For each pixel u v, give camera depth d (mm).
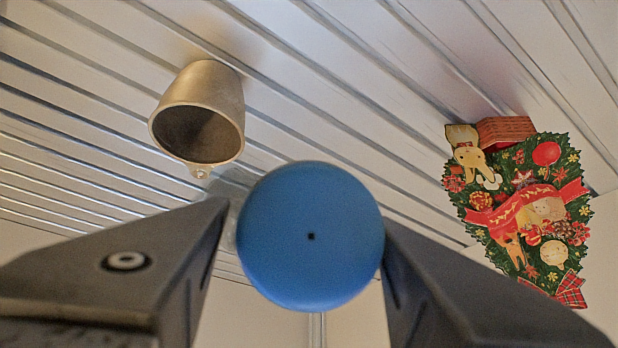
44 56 303
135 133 382
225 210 99
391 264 91
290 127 373
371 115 358
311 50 298
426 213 512
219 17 275
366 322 714
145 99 343
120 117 362
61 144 397
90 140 391
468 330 53
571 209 280
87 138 388
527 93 332
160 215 83
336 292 85
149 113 358
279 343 741
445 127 363
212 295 699
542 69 310
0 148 403
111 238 66
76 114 368
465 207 319
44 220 545
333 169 90
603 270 437
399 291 83
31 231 557
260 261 85
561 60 302
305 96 339
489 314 58
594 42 287
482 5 277
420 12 270
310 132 379
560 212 280
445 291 64
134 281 53
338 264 85
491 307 60
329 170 90
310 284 85
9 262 52
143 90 338
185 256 63
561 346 53
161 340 50
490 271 77
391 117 373
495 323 55
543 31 281
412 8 268
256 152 406
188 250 66
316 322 791
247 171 435
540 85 332
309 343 780
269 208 87
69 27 281
